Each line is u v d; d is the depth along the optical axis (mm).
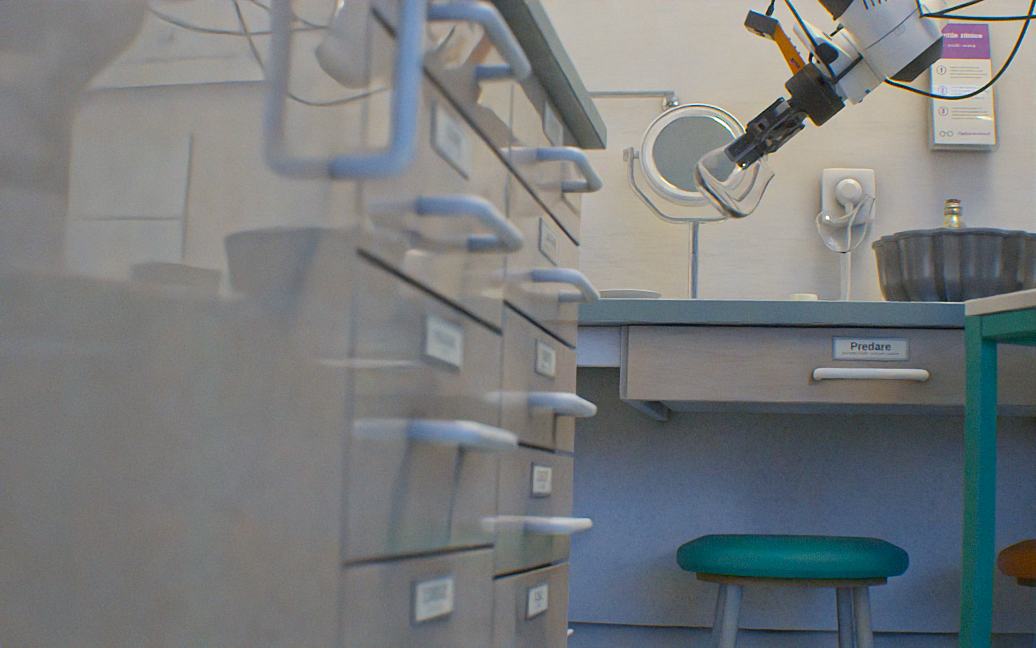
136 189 471
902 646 2123
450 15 843
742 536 1807
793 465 2153
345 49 690
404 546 807
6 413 389
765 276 2238
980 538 1332
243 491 569
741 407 1995
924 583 2091
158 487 490
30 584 401
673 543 2173
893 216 2210
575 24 2351
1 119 383
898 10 1645
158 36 483
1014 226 2170
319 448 662
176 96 500
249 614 574
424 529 851
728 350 1707
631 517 2191
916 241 1722
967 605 1332
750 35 2291
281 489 612
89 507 439
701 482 2177
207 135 529
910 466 2118
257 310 583
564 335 1349
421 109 833
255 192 579
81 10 427
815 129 2251
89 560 438
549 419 1274
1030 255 1692
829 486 2138
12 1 385
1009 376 1637
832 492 2136
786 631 2161
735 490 2165
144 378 479
